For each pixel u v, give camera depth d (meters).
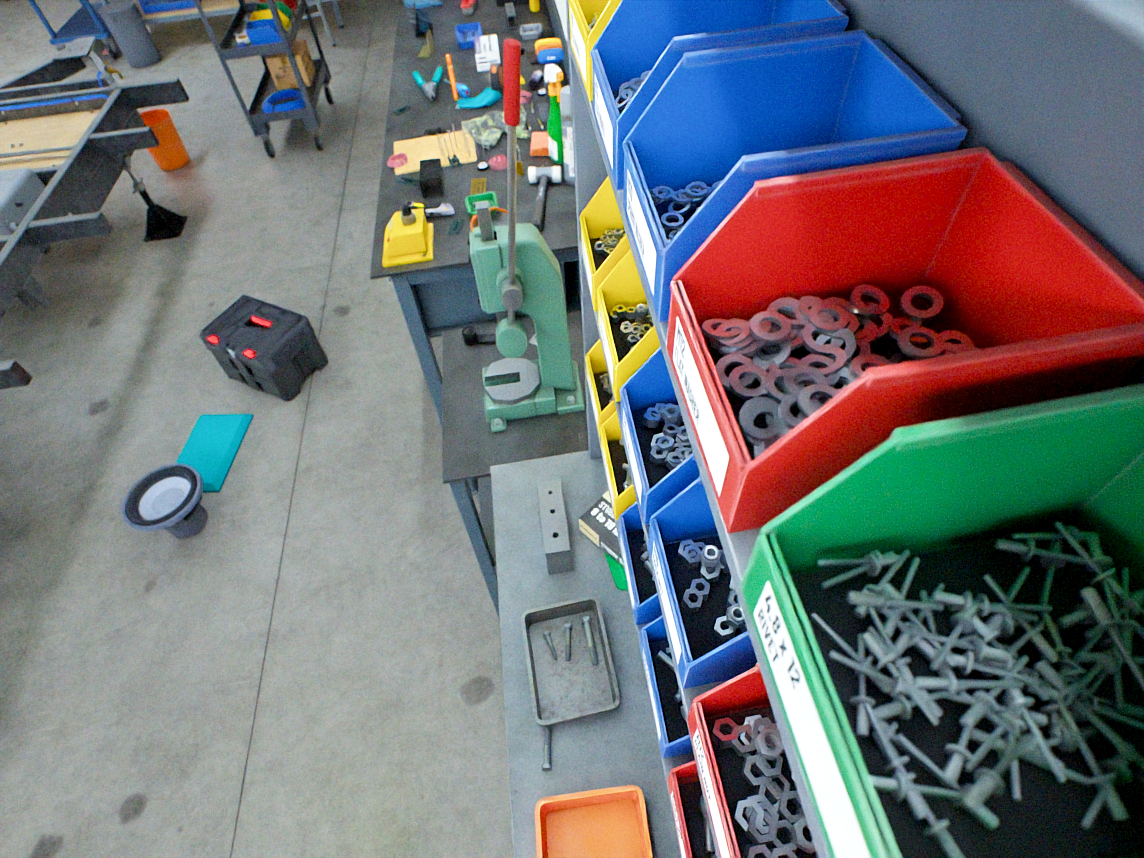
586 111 0.673
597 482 1.134
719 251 0.301
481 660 1.937
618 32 0.474
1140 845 0.188
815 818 0.213
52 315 3.098
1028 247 0.266
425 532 2.224
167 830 1.709
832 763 0.191
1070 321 0.251
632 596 0.717
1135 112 0.225
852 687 0.220
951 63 0.314
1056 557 0.233
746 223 0.291
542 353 1.279
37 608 2.137
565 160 1.646
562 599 1.003
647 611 0.697
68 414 2.682
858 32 0.365
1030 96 0.269
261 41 3.441
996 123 0.290
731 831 0.364
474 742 1.796
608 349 0.630
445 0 2.586
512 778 0.852
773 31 0.379
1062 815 0.193
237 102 4.426
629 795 0.810
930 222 0.309
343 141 3.989
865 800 0.173
